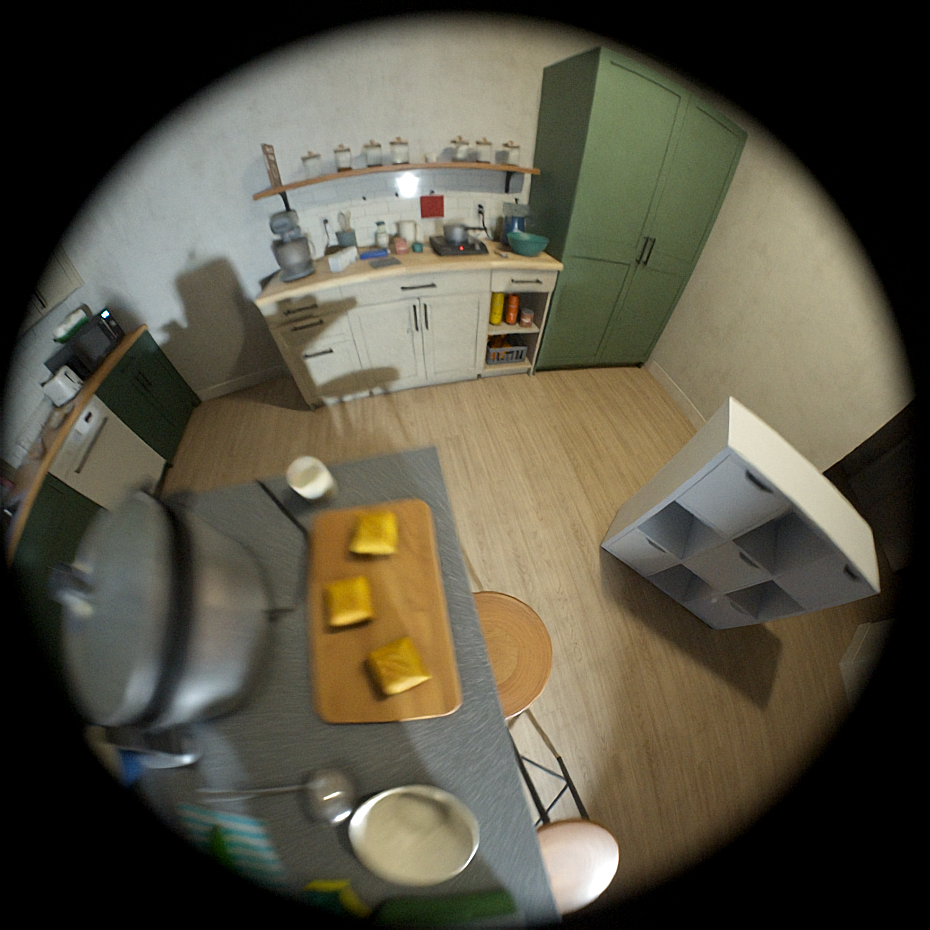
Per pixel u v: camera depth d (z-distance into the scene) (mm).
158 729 130
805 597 547
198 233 962
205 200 827
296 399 1940
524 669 549
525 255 1320
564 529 1418
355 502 483
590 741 848
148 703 131
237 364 1849
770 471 535
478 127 922
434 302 1395
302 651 342
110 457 987
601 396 1995
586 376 2122
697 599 1029
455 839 180
